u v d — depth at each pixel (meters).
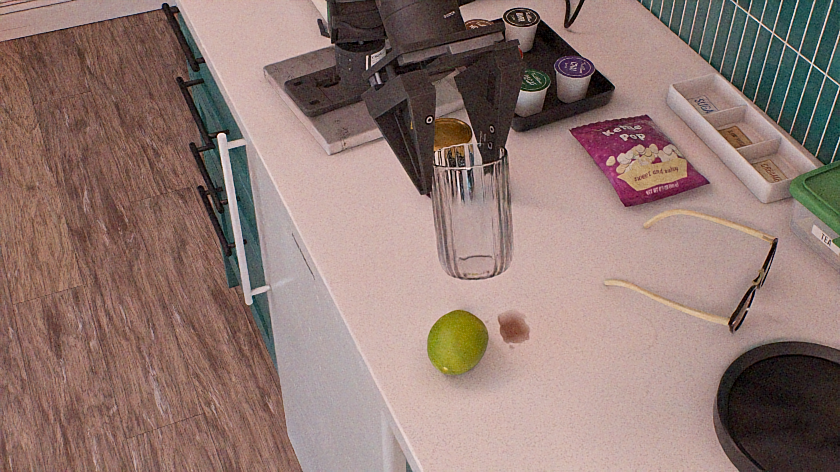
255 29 1.455
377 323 1.050
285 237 1.403
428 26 0.797
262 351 2.206
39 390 2.128
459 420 0.962
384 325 1.048
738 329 1.047
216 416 2.081
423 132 0.794
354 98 1.294
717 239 1.144
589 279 1.098
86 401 2.108
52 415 2.082
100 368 2.171
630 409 0.973
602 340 1.035
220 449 2.023
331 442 1.522
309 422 1.673
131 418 2.077
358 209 1.178
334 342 1.285
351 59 1.274
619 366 1.011
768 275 1.103
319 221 1.163
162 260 2.407
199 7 1.497
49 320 2.269
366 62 1.276
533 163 1.240
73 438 2.041
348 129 1.259
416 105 0.777
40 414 2.084
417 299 1.075
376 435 1.202
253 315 2.068
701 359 1.018
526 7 1.502
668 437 0.950
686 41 1.437
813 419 0.946
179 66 2.992
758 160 1.241
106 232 2.476
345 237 1.144
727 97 1.317
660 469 0.924
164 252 2.427
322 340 1.358
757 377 0.981
